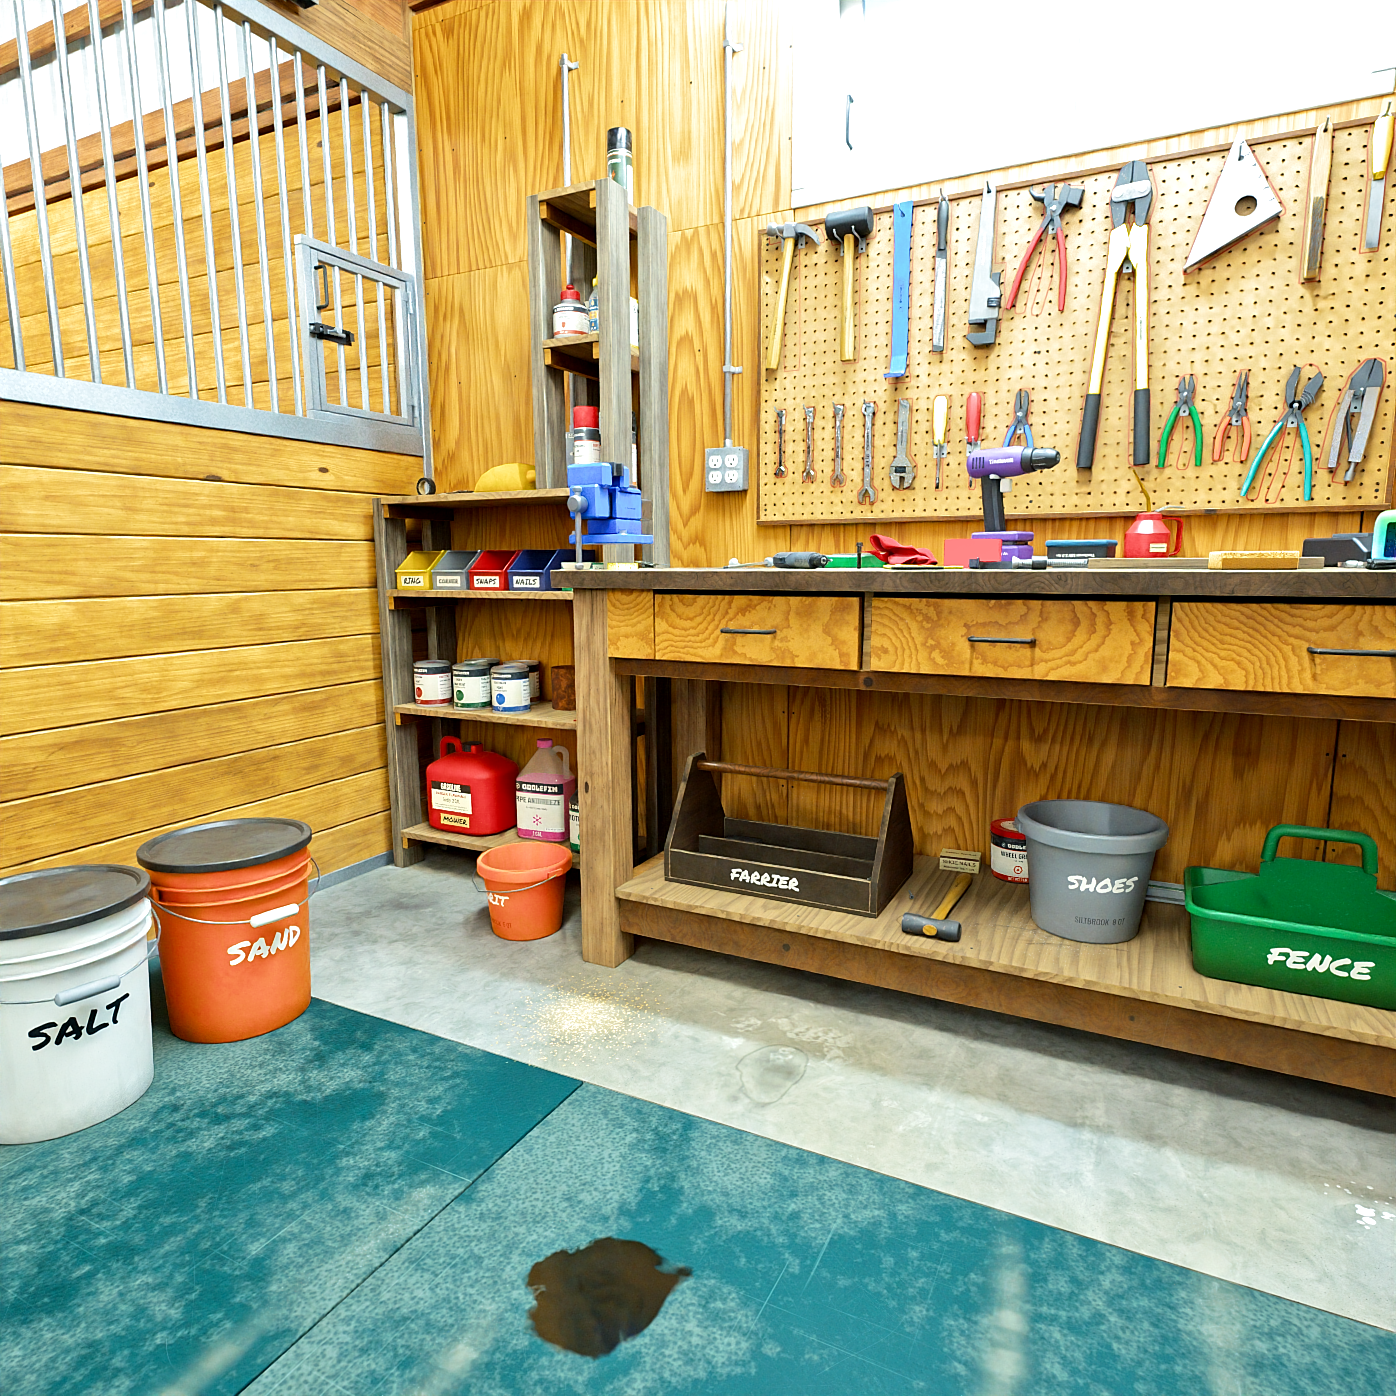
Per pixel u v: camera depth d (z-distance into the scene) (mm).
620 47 2325
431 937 2225
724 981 1985
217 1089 1587
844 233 2067
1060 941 1733
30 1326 1096
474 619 2821
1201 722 1938
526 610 2723
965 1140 1439
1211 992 1527
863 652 1695
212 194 3081
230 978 1718
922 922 1751
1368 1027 1411
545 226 2211
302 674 2447
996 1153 1407
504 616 2765
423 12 2585
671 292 2358
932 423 2080
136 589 2036
